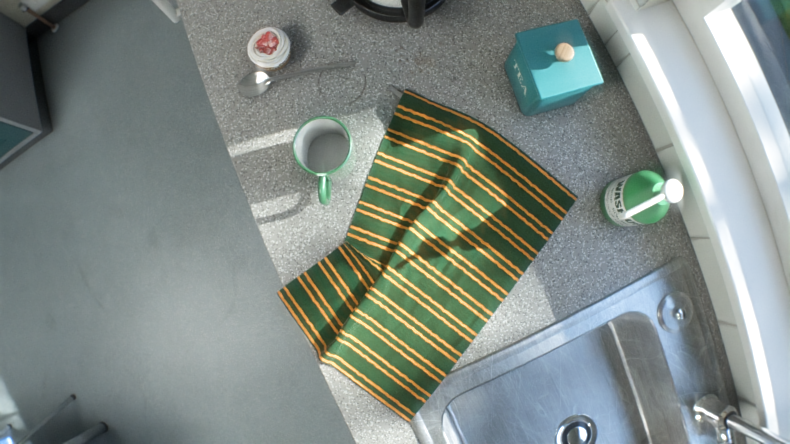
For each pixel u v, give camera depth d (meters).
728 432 0.710
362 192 0.792
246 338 1.691
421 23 0.708
